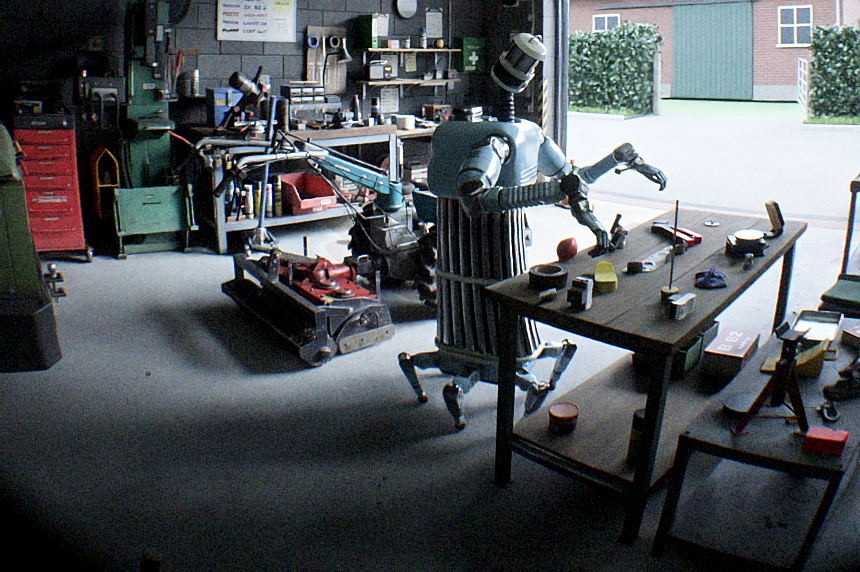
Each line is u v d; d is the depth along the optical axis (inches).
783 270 80.37
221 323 109.43
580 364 99.15
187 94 178.42
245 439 69.45
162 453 60.96
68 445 55.39
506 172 84.43
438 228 89.89
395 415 81.64
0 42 136.79
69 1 152.96
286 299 103.98
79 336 89.41
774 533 40.43
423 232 129.28
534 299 62.21
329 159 118.89
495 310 85.01
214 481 57.53
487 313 84.54
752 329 104.72
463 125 88.26
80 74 137.17
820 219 174.18
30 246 72.66
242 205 167.18
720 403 51.59
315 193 184.91
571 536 51.29
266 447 68.33
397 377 94.73
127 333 96.10
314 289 109.88
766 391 45.80
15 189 73.16
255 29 196.32
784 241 73.94
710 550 40.79
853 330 58.86
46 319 67.79
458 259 88.05
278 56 202.21
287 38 204.55
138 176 145.46
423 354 86.81
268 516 52.44
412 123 213.40
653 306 58.03
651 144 360.19
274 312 114.30
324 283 111.19
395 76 235.96
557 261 74.80
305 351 93.56
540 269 68.19
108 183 137.59
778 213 76.58
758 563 36.50
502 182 84.51
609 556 46.62
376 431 76.43
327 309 100.74
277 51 202.00
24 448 50.43
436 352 87.71
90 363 80.70
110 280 120.59
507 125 86.62
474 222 86.53
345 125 186.81
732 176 255.51
